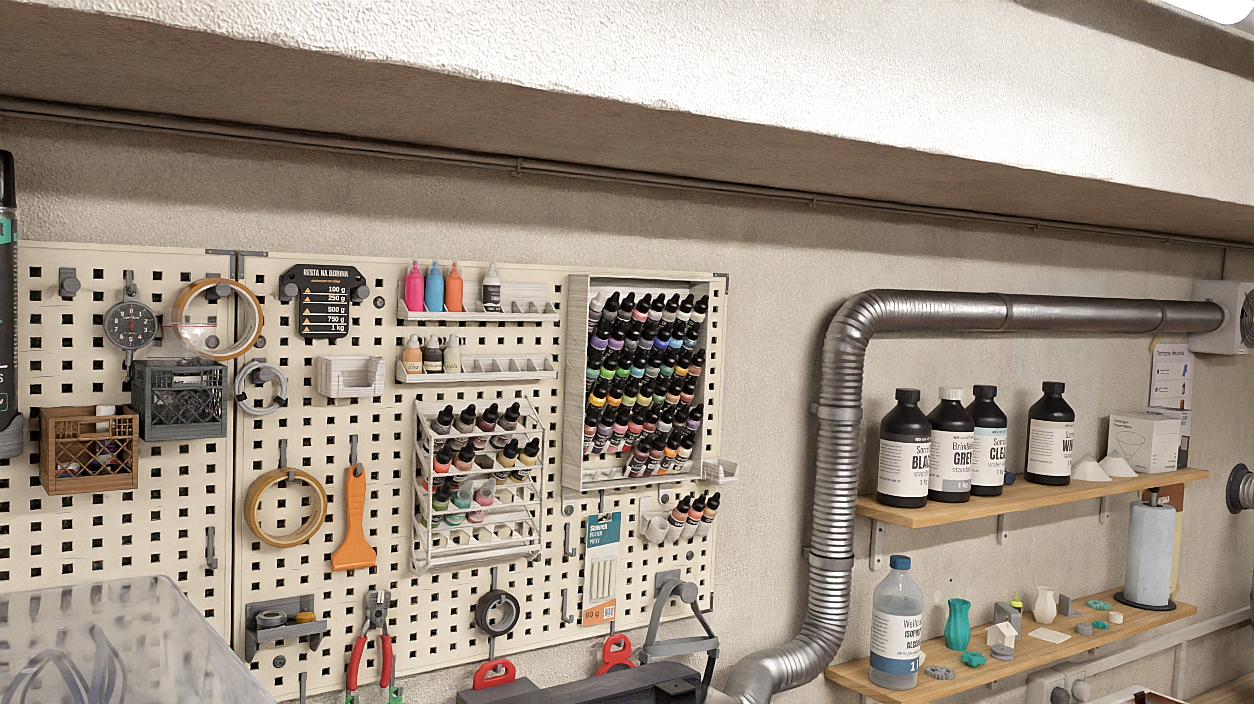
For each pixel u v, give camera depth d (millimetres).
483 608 1405
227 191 1205
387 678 1332
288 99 1011
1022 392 2195
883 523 1939
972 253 2051
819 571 1766
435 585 1385
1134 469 2294
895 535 1985
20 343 1076
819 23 1077
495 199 1413
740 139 1160
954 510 1805
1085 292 2306
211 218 1197
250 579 1238
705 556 1669
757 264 1711
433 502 1318
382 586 1340
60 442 1103
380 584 1338
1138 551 2347
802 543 1833
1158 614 2294
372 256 1316
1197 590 2754
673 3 964
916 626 1796
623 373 1476
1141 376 2483
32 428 1089
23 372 1079
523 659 1505
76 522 1121
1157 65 1480
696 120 1034
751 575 1765
